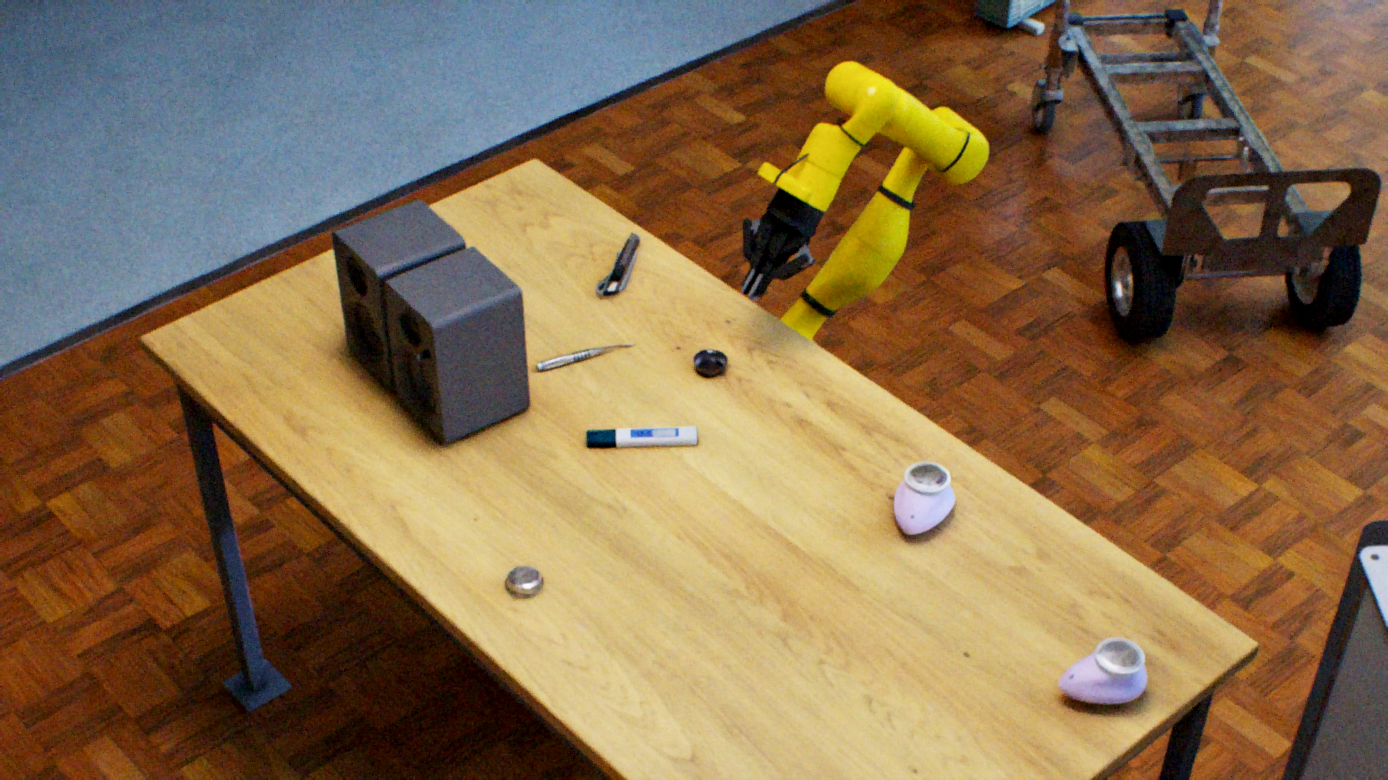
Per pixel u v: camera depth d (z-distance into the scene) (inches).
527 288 118.17
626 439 107.51
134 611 139.76
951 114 118.92
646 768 91.52
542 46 198.65
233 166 181.58
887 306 168.00
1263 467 154.19
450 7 204.27
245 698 133.87
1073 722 94.20
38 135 185.16
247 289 117.55
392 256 105.94
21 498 148.07
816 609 99.26
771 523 103.75
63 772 128.90
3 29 200.08
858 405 110.95
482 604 98.93
